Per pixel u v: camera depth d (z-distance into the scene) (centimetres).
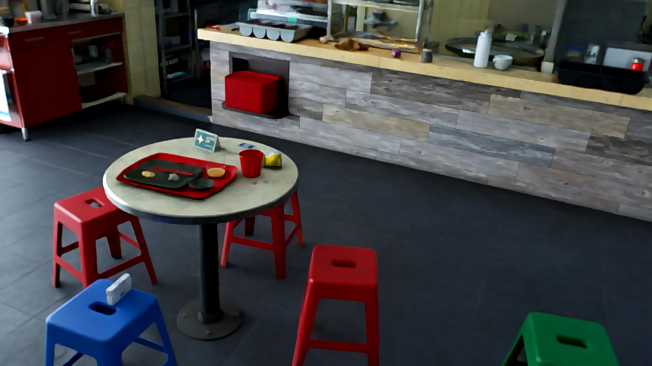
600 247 320.6
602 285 284.4
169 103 500.6
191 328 233.4
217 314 237.2
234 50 440.4
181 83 590.5
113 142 423.7
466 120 381.4
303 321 204.5
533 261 301.8
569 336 178.4
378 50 397.0
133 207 180.3
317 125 434.0
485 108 372.6
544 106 355.9
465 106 377.9
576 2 416.7
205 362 217.2
